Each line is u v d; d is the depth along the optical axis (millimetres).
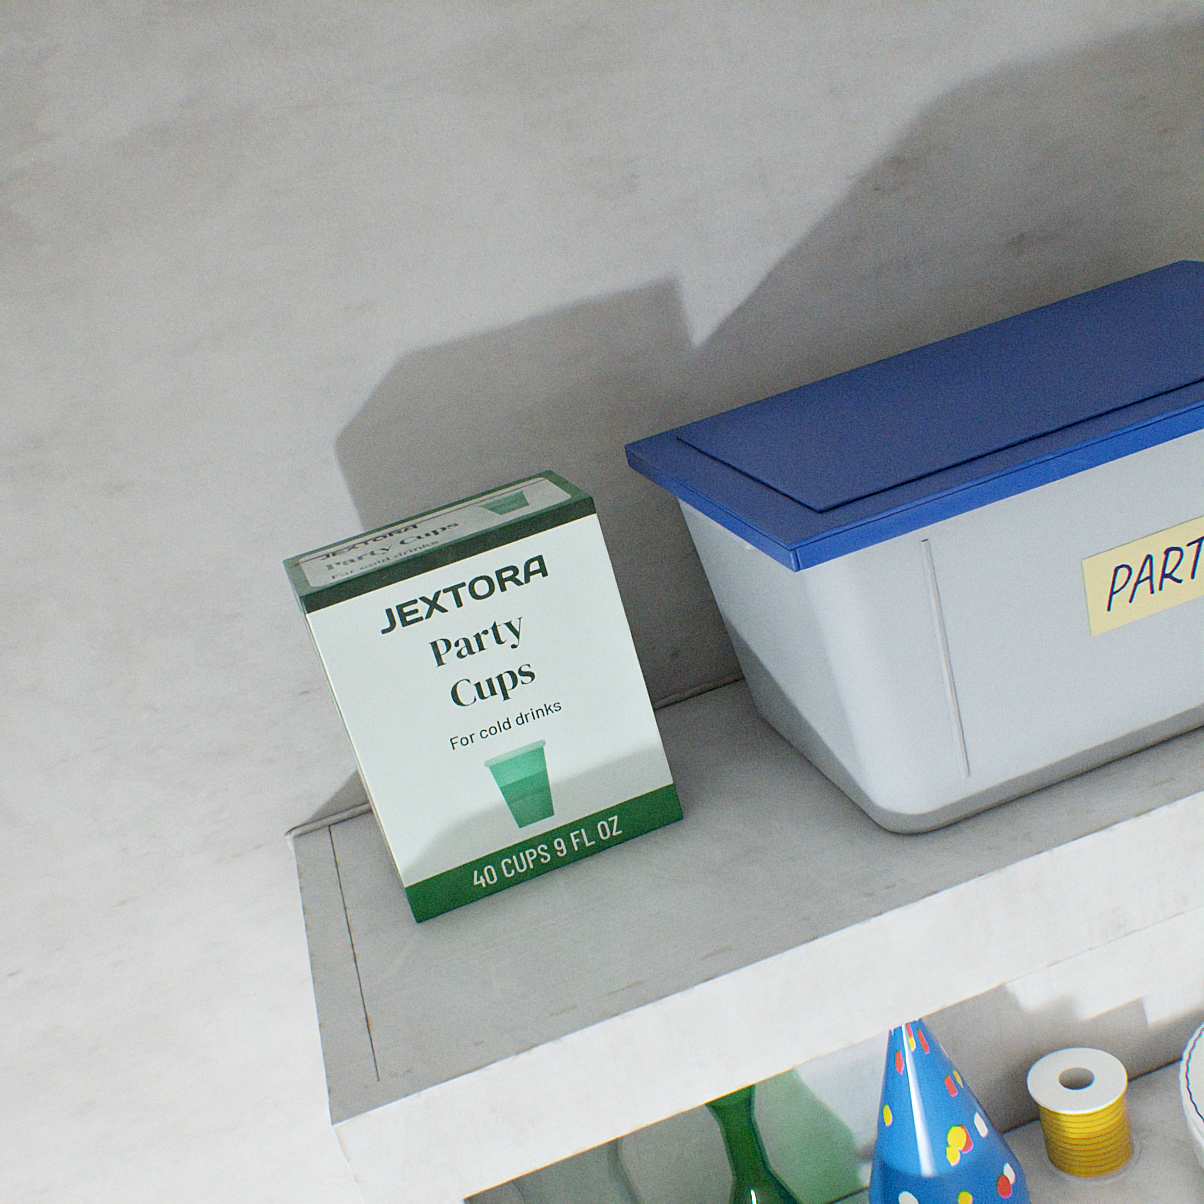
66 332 832
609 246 889
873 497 683
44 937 923
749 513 709
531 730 789
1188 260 980
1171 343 778
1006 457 685
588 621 783
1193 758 748
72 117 804
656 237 894
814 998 698
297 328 860
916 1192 989
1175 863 726
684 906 746
